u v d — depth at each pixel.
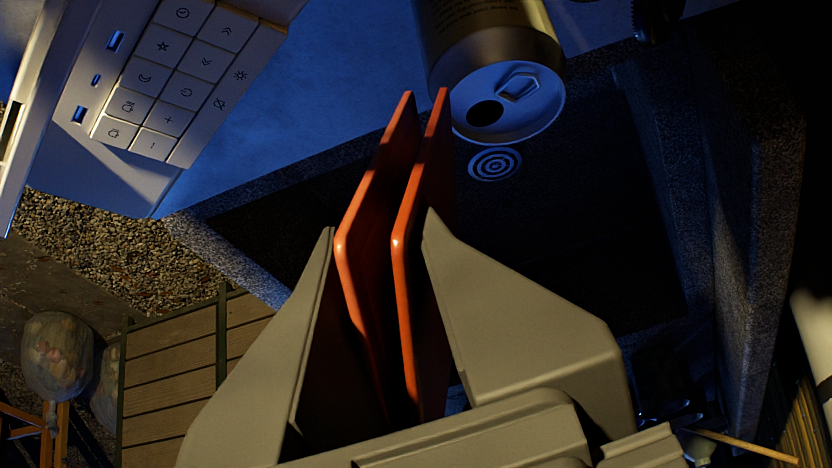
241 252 0.688
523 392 0.090
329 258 0.150
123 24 0.289
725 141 0.496
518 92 0.319
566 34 0.413
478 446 0.086
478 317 0.109
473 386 0.094
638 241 1.023
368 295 0.148
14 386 2.903
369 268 0.150
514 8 0.306
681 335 1.003
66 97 0.320
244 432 0.103
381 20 0.393
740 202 0.513
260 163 0.487
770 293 0.601
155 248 2.105
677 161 0.635
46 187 0.374
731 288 0.712
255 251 0.712
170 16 0.286
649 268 0.998
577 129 0.835
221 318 2.227
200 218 0.634
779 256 0.540
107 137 0.343
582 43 0.421
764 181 0.442
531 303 0.107
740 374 0.826
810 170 0.682
